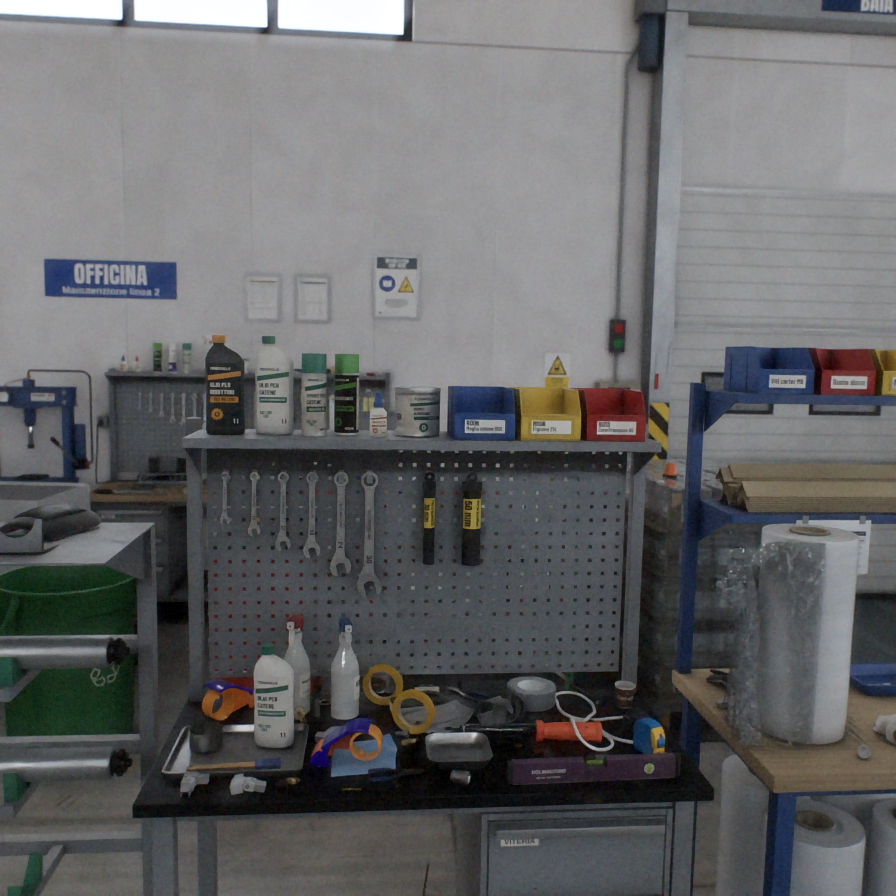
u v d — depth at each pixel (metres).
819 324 6.595
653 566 4.403
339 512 2.334
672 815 1.987
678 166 6.201
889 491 2.397
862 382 2.315
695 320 6.503
